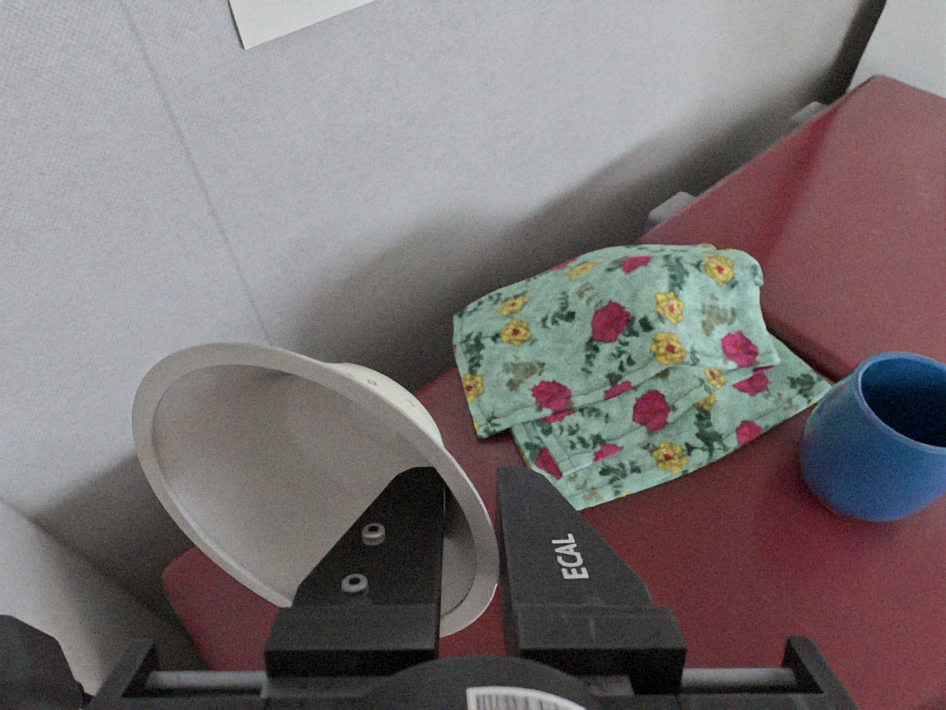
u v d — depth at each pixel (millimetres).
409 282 570
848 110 707
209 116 361
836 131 682
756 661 356
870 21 933
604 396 450
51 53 295
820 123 692
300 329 511
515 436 446
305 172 427
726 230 586
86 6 293
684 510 414
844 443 361
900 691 345
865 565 388
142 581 564
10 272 339
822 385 457
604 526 408
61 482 442
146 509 514
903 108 707
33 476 423
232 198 402
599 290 468
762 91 827
